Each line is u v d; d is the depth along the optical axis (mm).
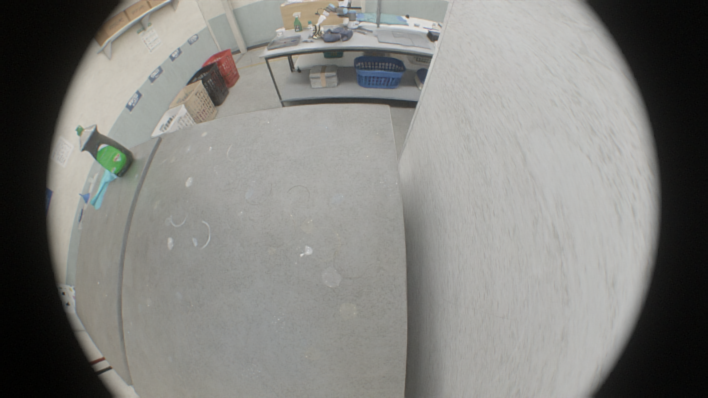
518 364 105
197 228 284
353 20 1419
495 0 103
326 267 266
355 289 255
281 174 323
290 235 283
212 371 185
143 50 819
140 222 282
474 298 228
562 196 100
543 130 114
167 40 1108
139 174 338
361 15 1807
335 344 223
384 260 270
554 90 87
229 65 2269
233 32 2567
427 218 453
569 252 87
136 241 264
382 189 312
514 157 163
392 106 2243
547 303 100
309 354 216
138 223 281
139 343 168
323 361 212
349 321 237
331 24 1637
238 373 192
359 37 1443
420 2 2280
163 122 1552
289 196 308
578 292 69
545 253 116
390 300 248
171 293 232
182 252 265
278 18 2617
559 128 94
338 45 1356
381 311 242
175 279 244
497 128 187
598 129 53
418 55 1422
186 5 1048
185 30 1322
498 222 196
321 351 219
